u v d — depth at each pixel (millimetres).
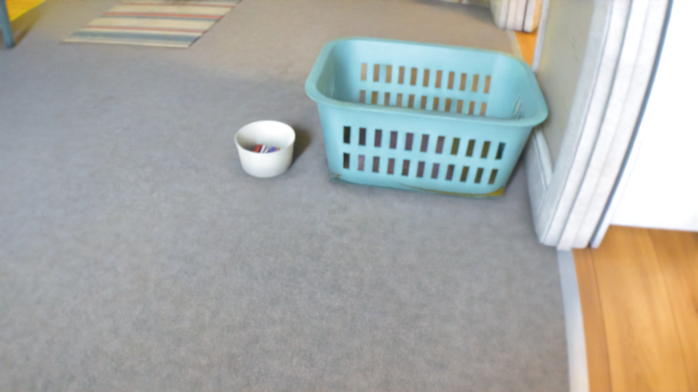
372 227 1032
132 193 1140
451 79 1592
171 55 1805
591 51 749
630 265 864
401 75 1620
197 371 743
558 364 700
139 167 1227
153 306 859
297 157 1251
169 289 896
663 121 738
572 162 839
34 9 2473
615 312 770
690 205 800
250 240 1010
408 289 885
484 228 1009
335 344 789
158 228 1040
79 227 1036
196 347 785
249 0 2317
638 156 790
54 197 1123
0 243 978
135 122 1412
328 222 1050
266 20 2076
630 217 861
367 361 756
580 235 911
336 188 1145
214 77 1638
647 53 684
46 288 879
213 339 800
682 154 755
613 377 650
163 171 1212
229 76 1641
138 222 1055
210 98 1518
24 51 1945
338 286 900
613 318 759
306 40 1880
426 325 810
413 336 793
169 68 1711
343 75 1303
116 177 1192
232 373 741
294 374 740
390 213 1067
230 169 1215
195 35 1949
